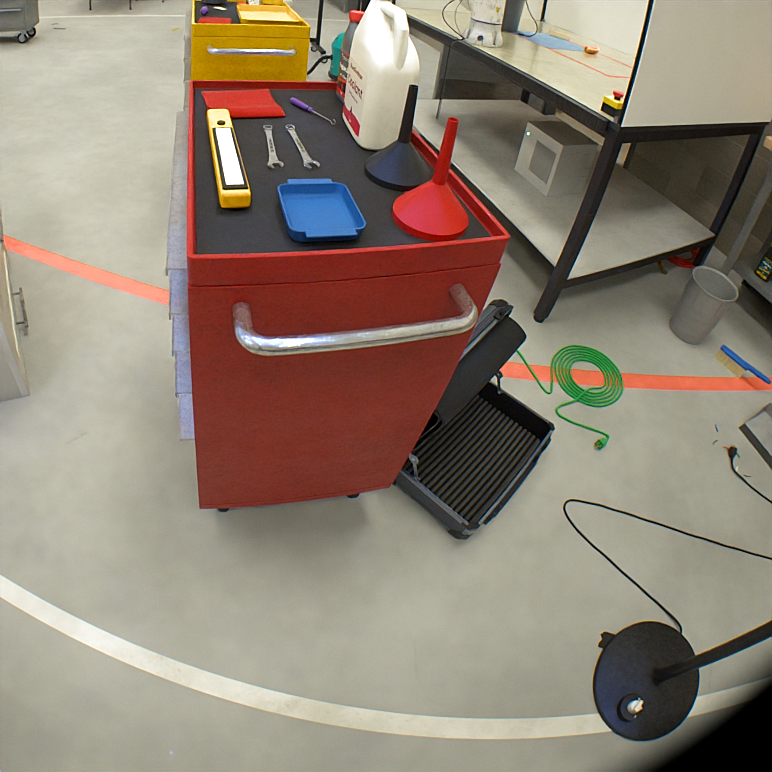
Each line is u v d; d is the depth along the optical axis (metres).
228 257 0.582
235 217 0.695
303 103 1.095
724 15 1.167
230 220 0.687
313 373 0.697
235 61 1.883
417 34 6.252
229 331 0.636
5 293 1.484
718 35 1.195
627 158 2.773
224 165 0.756
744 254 1.765
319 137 0.962
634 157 2.706
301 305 0.629
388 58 0.848
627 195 2.098
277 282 0.607
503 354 1.090
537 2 3.118
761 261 1.432
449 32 2.359
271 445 0.783
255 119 1.031
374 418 0.780
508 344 1.116
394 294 0.642
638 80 1.203
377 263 0.612
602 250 1.682
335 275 0.613
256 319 0.631
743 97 1.347
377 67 0.851
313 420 0.758
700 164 2.142
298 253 0.594
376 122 0.886
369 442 0.820
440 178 0.666
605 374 1.339
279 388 0.705
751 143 1.535
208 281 0.594
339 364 0.694
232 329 0.635
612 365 1.371
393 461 0.876
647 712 0.318
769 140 1.301
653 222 1.855
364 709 0.523
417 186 0.778
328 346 0.555
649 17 1.128
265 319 0.633
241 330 0.569
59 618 0.687
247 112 1.034
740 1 1.156
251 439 0.766
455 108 3.157
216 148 0.813
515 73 1.775
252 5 2.160
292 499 0.907
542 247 1.723
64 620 0.685
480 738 0.410
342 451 0.824
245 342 0.557
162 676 0.595
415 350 0.704
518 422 1.206
